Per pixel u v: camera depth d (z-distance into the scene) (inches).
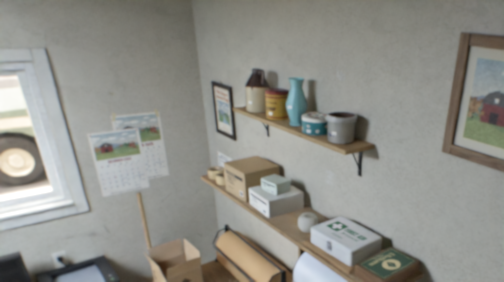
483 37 45.64
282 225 75.46
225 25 89.19
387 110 60.50
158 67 98.57
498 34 45.13
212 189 120.00
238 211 111.29
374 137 64.10
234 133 99.01
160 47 97.29
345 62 64.38
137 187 105.39
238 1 82.68
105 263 101.23
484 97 48.06
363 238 65.64
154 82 99.19
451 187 55.60
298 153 81.44
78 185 95.89
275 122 74.04
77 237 100.37
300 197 80.78
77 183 95.60
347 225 69.43
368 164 66.86
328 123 63.40
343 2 61.20
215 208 122.97
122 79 94.47
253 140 93.94
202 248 125.02
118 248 108.01
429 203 59.33
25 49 80.98
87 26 86.61
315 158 77.55
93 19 86.86
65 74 87.09
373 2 56.95
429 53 52.42
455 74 49.49
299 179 83.79
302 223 72.28
